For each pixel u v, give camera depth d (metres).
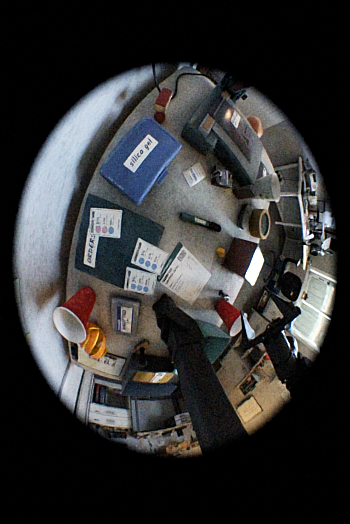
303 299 1.189
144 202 0.221
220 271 0.335
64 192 0.128
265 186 0.213
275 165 0.896
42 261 0.114
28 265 0.076
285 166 0.720
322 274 0.856
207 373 0.117
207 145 0.184
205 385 0.100
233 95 0.139
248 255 0.252
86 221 0.172
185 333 0.182
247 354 1.689
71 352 0.223
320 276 0.927
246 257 0.256
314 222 0.728
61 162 0.086
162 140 0.154
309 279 1.178
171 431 0.947
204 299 0.342
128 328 0.263
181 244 0.271
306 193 0.502
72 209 0.177
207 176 0.247
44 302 0.130
